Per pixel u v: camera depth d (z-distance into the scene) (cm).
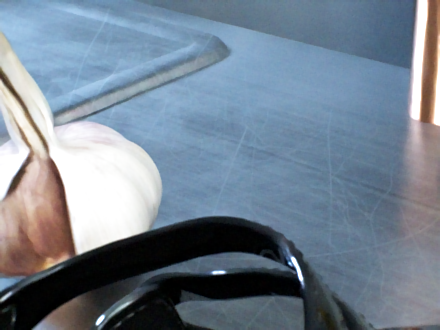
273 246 14.1
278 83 43.4
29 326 15.0
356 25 46.3
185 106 41.3
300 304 28.6
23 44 47.4
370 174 35.7
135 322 16.2
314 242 31.6
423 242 31.5
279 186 35.0
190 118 40.2
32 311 14.9
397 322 27.8
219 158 37.0
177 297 16.8
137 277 30.0
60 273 14.6
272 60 45.8
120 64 44.9
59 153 27.9
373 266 30.4
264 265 30.5
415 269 30.2
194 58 45.2
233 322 27.9
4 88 28.3
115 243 14.6
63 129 29.5
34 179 28.3
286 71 44.6
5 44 27.8
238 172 36.0
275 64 45.4
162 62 44.6
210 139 38.5
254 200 34.1
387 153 37.2
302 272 13.4
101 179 27.3
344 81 43.5
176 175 35.8
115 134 30.0
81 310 28.5
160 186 30.0
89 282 15.1
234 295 16.4
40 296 14.8
